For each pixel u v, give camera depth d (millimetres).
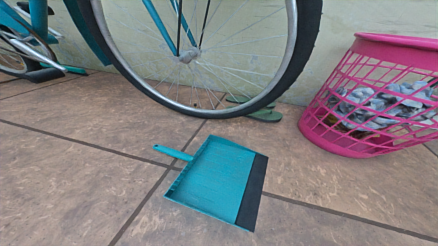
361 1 395
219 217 300
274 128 565
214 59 652
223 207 317
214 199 329
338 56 515
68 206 300
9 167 359
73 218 284
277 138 519
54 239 257
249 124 575
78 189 329
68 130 476
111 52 422
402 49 242
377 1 387
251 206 323
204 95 750
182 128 526
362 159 466
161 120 555
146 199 322
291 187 370
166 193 299
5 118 501
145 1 254
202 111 545
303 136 538
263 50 565
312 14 235
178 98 704
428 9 376
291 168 417
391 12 397
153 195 330
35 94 641
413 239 296
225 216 303
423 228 314
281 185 372
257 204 329
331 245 279
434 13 378
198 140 482
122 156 409
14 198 305
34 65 590
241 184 363
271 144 492
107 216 291
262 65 616
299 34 266
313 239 284
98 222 282
